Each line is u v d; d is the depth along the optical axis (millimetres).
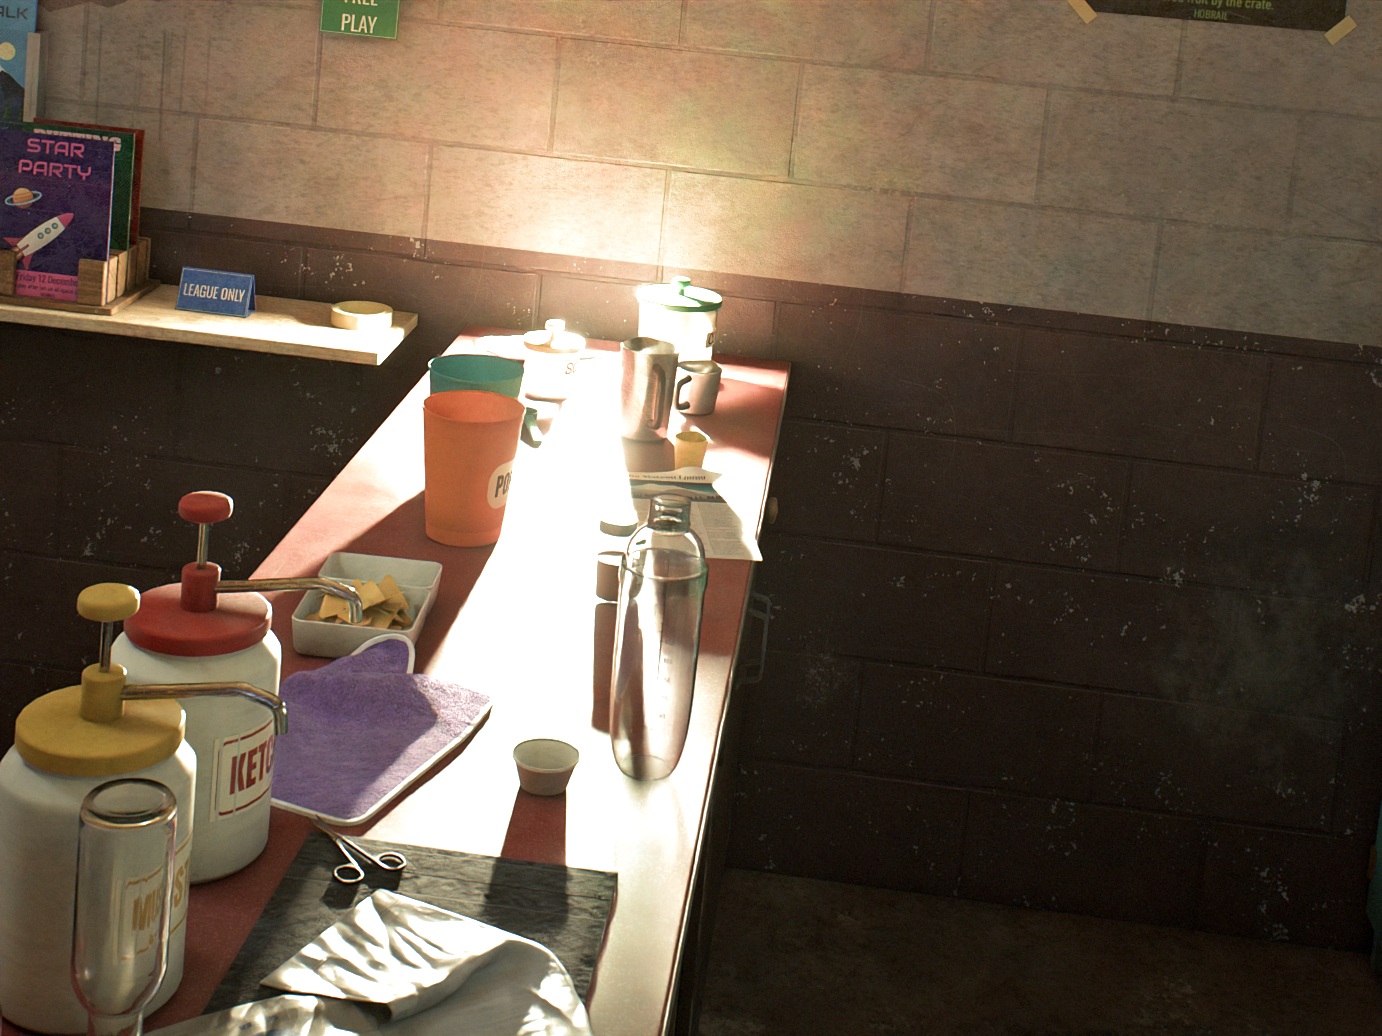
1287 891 3350
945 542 3331
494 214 3333
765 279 3306
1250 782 3333
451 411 2408
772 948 3197
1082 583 3319
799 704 3386
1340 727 3309
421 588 2104
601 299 3334
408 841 1670
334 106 3336
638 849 1693
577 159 3310
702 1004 3028
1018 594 3331
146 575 3462
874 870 3409
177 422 3425
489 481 2324
